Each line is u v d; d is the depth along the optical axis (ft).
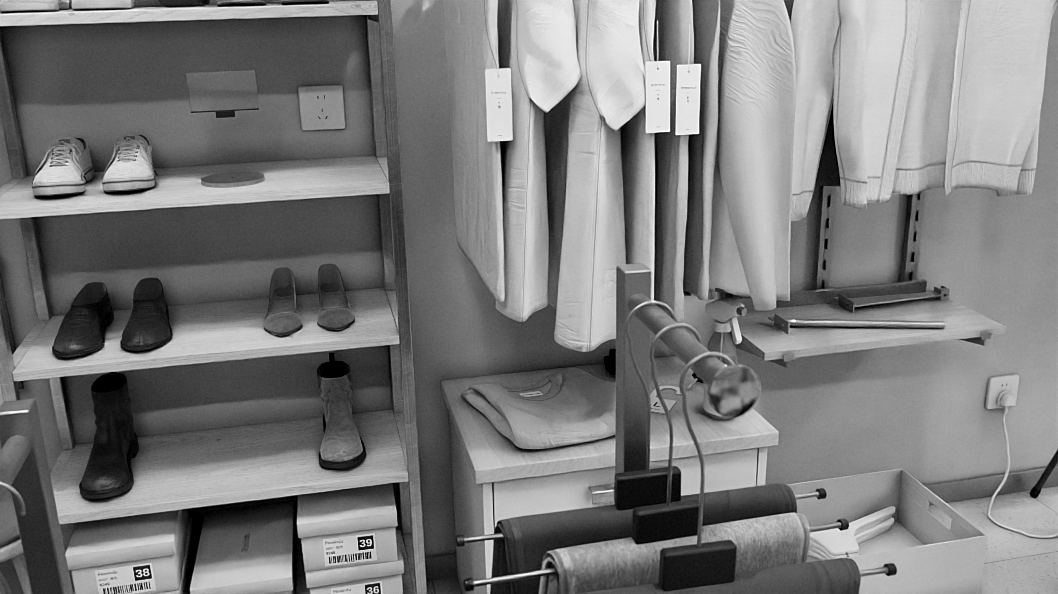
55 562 2.659
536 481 5.978
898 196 7.576
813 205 7.436
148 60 6.111
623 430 2.934
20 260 6.287
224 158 6.384
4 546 5.942
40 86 6.018
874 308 7.373
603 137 5.134
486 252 5.579
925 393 8.179
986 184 6.313
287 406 6.974
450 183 6.765
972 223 7.797
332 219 6.657
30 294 6.362
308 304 6.536
